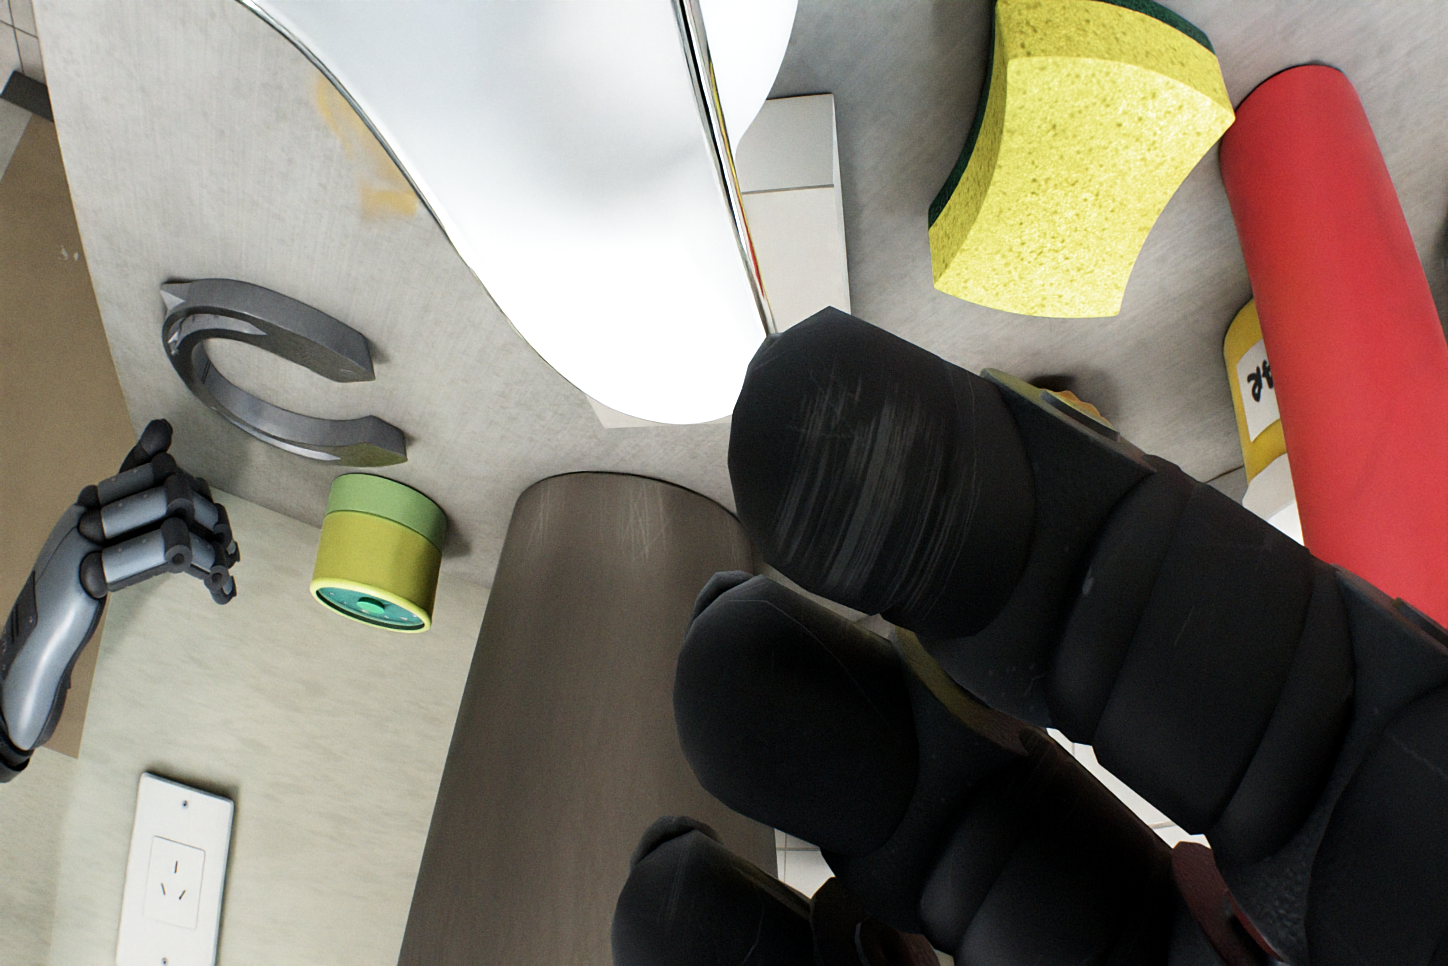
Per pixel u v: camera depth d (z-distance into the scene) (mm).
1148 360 306
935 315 297
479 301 309
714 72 84
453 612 615
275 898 468
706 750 55
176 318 302
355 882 509
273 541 534
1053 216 206
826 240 220
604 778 366
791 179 206
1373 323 149
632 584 407
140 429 436
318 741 520
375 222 270
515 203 113
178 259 288
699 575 427
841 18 195
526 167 118
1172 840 363
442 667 598
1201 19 176
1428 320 144
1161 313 280
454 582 623
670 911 57
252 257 287
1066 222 207
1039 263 223
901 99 215
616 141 134
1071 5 170
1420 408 137
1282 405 178
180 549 321
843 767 54
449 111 112
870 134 227
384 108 100
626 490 426
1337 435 153
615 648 392
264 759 490
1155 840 51
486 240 108
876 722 55
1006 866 51
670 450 406
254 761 485
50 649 279
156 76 206
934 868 54
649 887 59
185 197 256
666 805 371
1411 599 129
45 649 278
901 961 61
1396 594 132
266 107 222
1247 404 259
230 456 459
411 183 102
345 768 528
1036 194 200
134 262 289
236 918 447
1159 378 316
